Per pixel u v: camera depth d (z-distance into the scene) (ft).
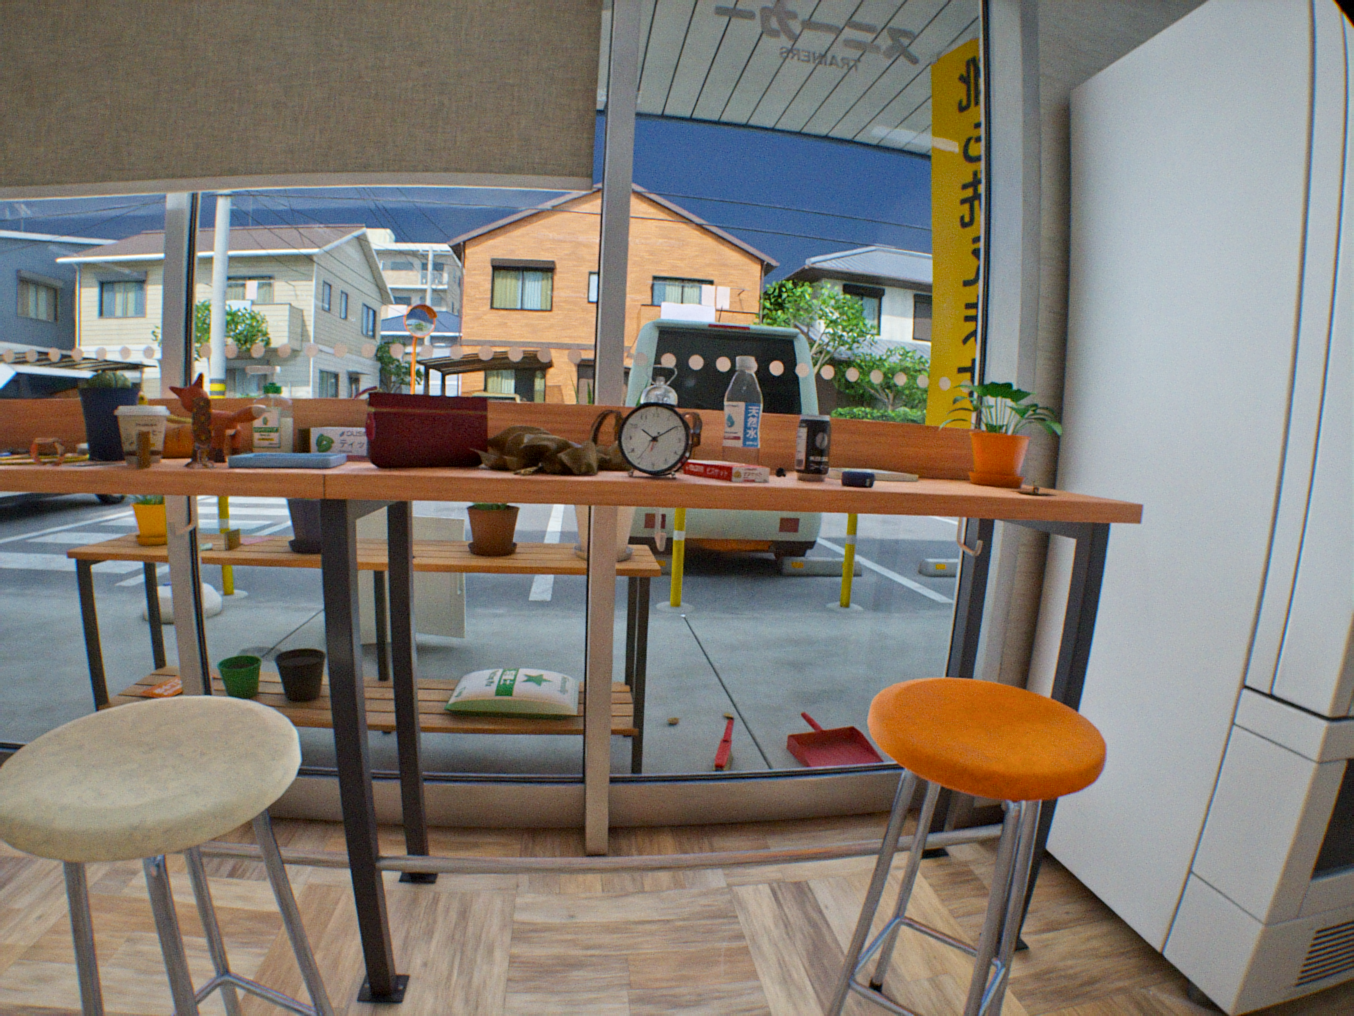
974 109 5.799
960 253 6.222
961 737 2.359
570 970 3.509
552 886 4.278
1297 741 2.563
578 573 5.320
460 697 5.631
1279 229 2.661
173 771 1.789
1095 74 4.177
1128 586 3.773
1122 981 3.244
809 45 7.804
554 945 3.709
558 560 5.567
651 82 9.141
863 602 12.644
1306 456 2.589
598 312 4.484
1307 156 2.491
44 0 3.445
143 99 3.651
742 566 15.681
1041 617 4.633
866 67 8.196
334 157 3.901
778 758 6.301
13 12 3.428
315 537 5.293
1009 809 2.291
